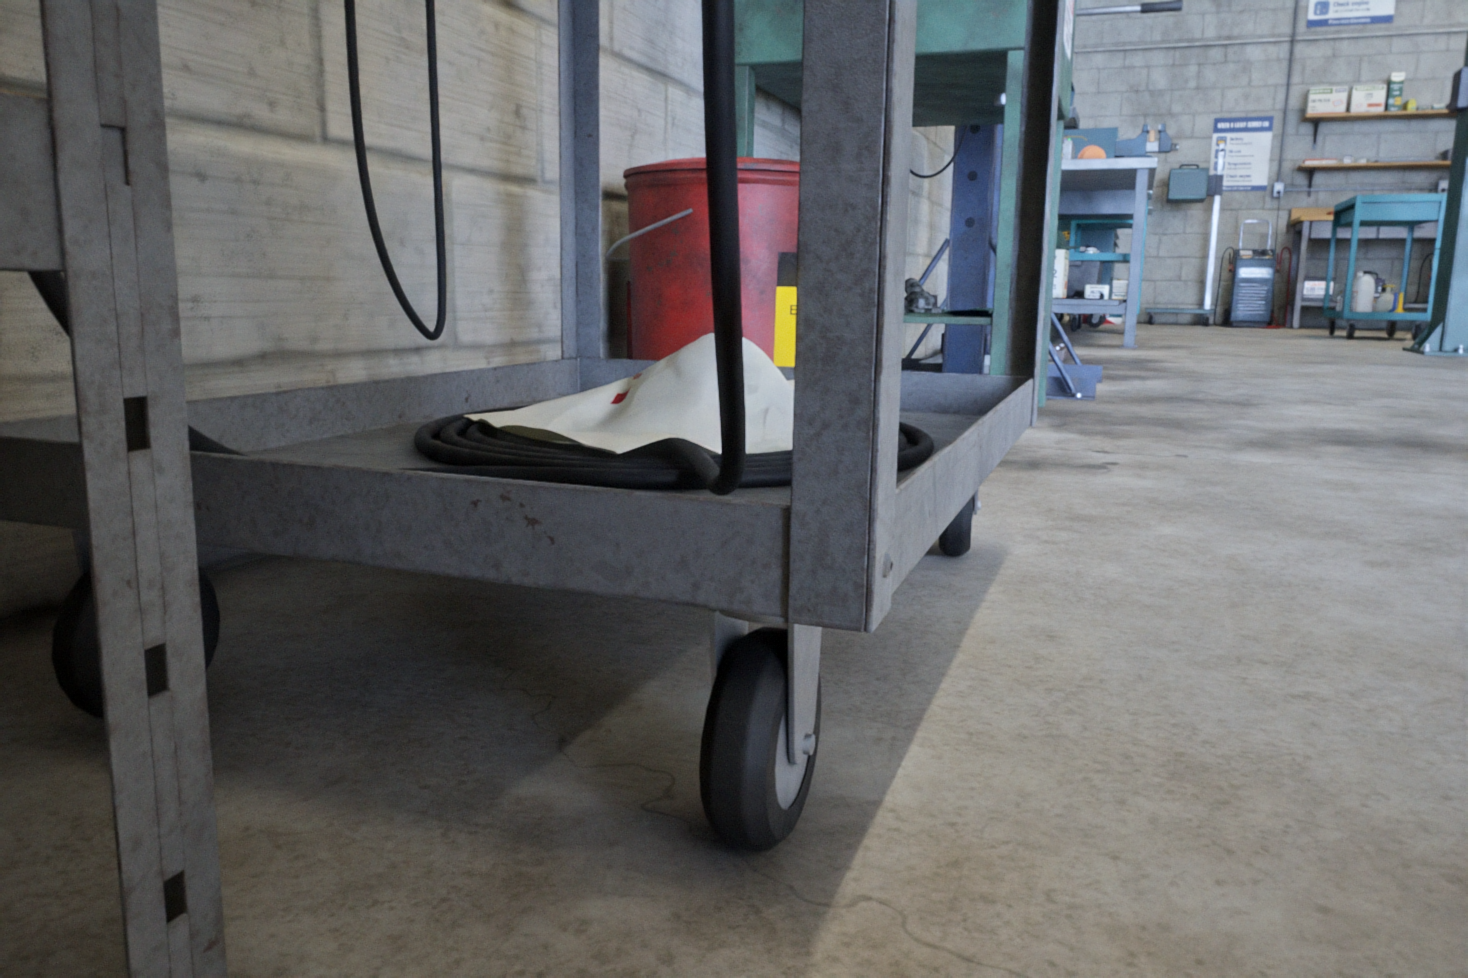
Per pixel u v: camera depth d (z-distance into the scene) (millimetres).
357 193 1070
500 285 1323
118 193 304
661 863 478
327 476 475
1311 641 803
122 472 312
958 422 1000
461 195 1233
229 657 729
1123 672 730
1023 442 1844
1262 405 2543
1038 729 632
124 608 317
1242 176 9210
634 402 819
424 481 457
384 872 467
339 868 470
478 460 692
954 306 2671
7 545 760
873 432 384
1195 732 632
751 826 454
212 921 358
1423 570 1019
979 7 1657
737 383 452
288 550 489
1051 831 513
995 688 697
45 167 286
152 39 311
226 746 590
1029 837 507
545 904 445
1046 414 2275
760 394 793
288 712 638
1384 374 3661
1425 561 1055
